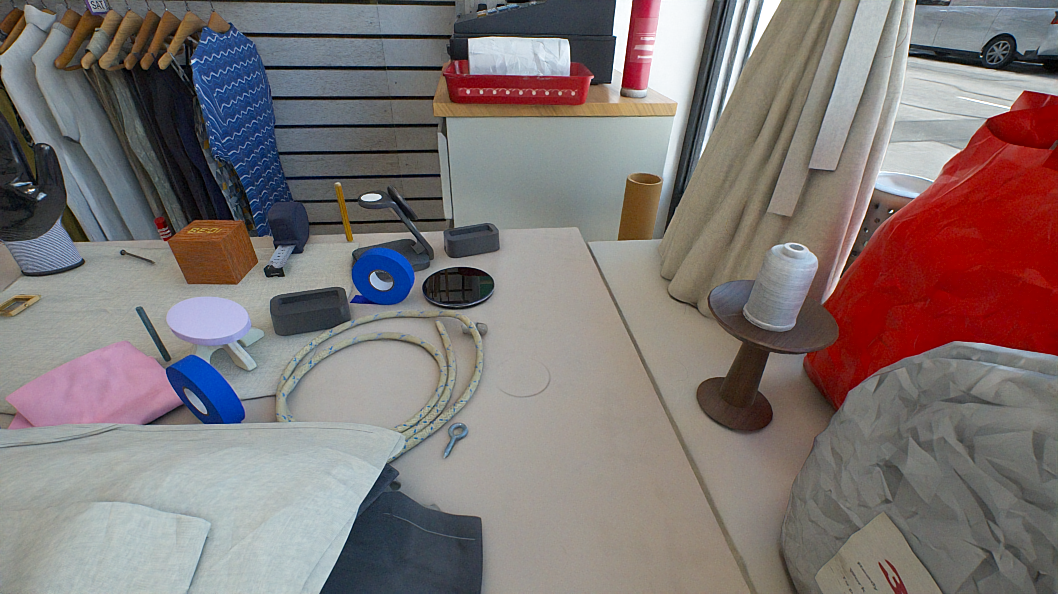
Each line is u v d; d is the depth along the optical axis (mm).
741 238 573
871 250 456
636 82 913
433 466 399
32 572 157
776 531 387
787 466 441
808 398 516
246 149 1388
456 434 428
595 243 823
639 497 378
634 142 937
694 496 380
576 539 348
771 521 394
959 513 221
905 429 247
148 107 1285
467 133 891
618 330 564
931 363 246
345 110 1700
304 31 1547
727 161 565
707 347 587
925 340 384
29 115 1162
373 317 566
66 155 1263
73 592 157
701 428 477
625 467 402
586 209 1011
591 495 379
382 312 571
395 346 531
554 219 1017
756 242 566
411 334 550
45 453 219
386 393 469
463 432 424
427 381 485
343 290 570
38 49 1196
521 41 879
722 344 593
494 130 893
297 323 533
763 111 525
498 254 720
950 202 392
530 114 880
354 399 462
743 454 451
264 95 1549
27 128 1175
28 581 155
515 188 965
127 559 169
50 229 624
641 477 394
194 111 1285
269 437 318
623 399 469
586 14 953
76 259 656
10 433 271
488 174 942
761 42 530
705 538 351
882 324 426
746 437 469
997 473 207
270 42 1554
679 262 684
